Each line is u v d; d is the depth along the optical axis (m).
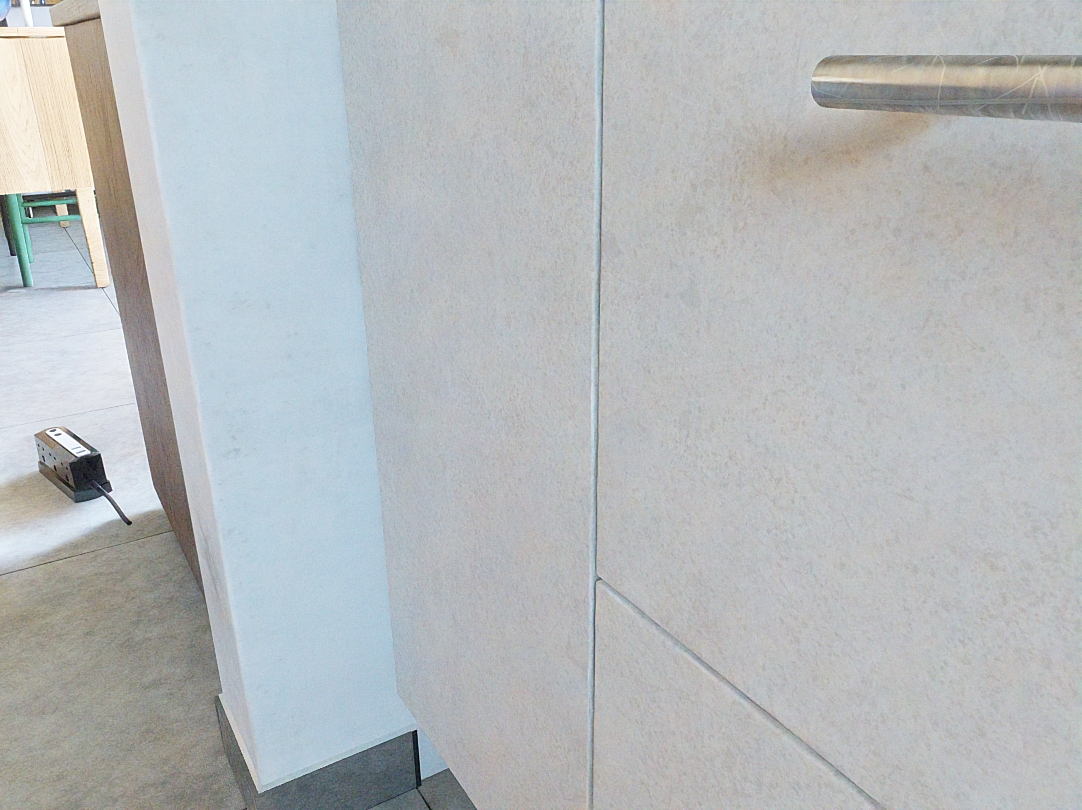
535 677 0.525
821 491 0.297
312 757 0.812
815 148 0.270
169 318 0.689
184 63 0.579
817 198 0.273
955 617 0.261
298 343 0.680
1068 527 0.226
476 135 0.451
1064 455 0.223
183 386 0.699
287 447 0.702
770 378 0.307
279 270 0.655
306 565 0.745
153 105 0.576
